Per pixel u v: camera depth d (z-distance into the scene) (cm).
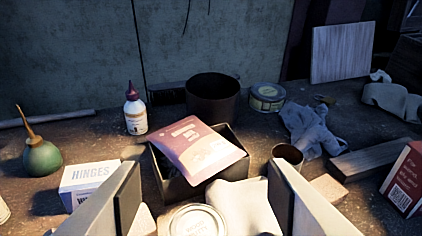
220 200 53.5
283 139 77.3
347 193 59.4
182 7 100.1
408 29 98.5
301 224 9.2
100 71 104.7
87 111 83.7
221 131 70.8
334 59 101.6
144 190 62.5
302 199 9.2
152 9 97.4
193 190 59.7
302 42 122.4
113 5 93.1
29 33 90.6
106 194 9.7
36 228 54.9
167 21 101.4
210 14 104.7
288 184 10.5
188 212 49.8
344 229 7.6
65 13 90.3
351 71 105.3
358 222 56.9
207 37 109.6
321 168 68.7
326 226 7.7
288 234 10.2
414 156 53.4
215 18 106.1
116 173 11.4
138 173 12.7
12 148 73.0
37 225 55.4
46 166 64.1
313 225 8.2
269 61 125.3
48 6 87.8
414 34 98.1
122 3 93.5
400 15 96.7
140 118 74.8
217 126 69.3
